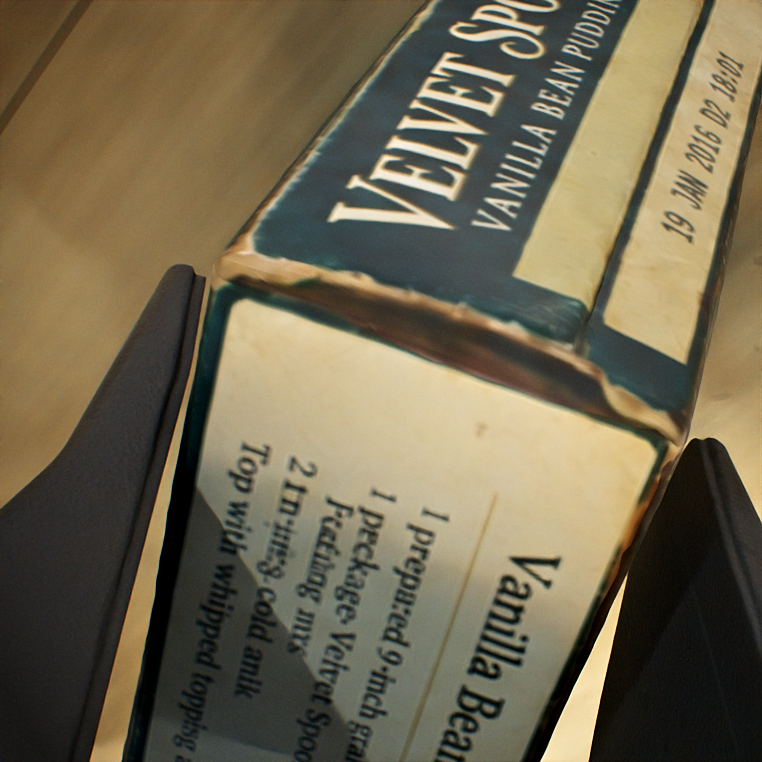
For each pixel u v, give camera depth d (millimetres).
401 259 107
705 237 124
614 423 105
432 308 104
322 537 114
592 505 108
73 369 228
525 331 105
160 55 198
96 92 202
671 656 136
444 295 105
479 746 123
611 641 233
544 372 105
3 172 212
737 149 138
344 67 193
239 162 204
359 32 191
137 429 110
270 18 192
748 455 211
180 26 195
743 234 194
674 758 131
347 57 193
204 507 115
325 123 122
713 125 139
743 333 202
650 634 141
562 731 245
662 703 136
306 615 119
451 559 113
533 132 126
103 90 202
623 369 106
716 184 131
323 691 123
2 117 207
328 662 121
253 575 117
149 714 129
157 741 130
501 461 108
